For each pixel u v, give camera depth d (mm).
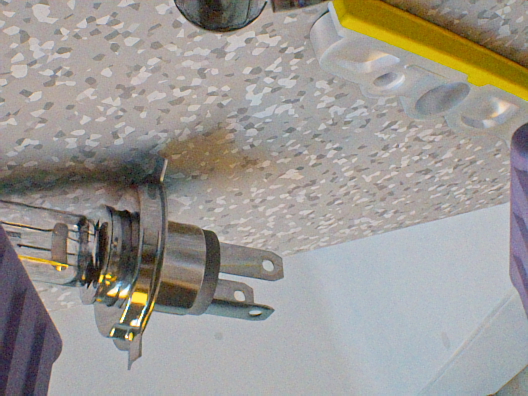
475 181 295
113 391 845
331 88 219
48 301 279
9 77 179
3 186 214
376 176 269
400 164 267
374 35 187
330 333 891
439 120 250
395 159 263
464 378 772
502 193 311
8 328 66
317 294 907
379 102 231
